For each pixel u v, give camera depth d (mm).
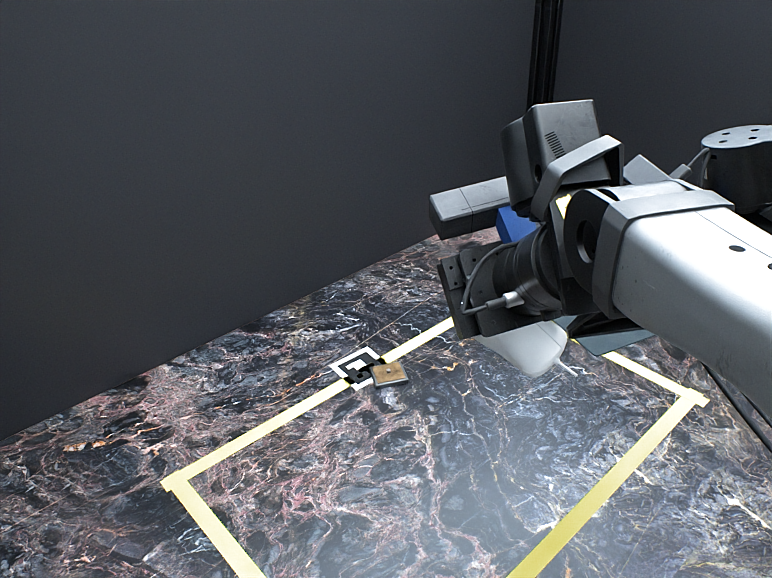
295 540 699
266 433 840
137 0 740
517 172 423
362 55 995
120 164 804
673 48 1100
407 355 971
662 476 758
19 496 761
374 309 1080
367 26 979
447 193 499
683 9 1061
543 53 1256
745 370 229
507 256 472
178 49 796
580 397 880
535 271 414
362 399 890
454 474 771
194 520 726
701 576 646
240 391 912
